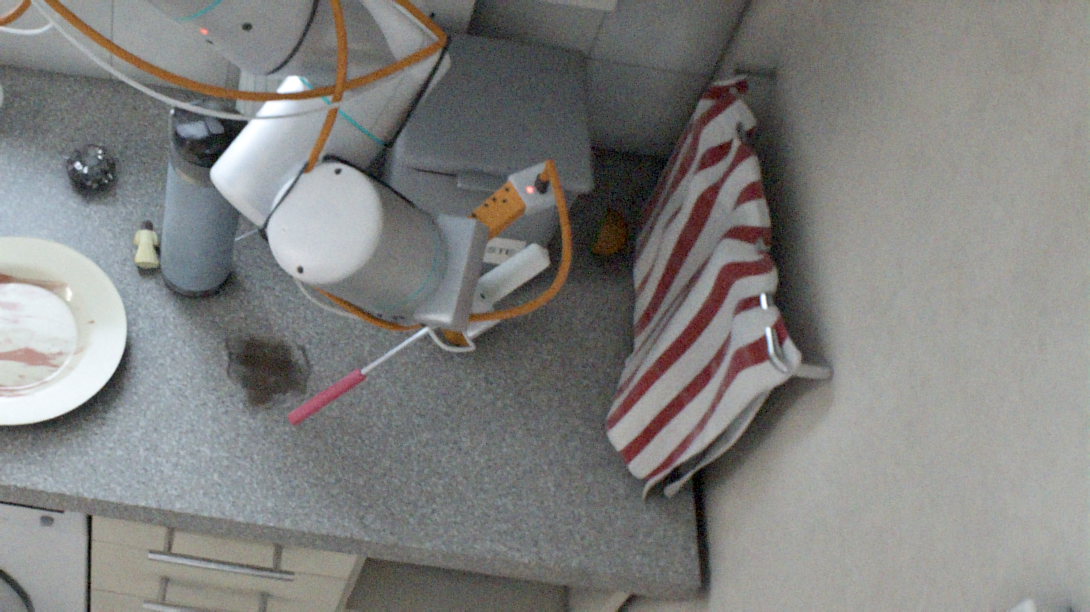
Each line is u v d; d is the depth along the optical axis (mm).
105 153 1621
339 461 1409
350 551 1382
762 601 1209
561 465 1412
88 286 1511
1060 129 838
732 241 1230
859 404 1081
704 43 1524
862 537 1038
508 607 1724
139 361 1477
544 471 1408
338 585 1542
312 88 1099
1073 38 833
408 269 1085
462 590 1738
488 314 1174
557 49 1482
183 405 1445
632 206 1633
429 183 1407
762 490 1252
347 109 1089
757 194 1246
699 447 1278
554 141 1397
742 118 1319
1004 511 843
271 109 1123
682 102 1603
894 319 1041
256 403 1448
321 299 1535
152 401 1447
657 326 1398
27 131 1676
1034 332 840
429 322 1140
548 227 1439
